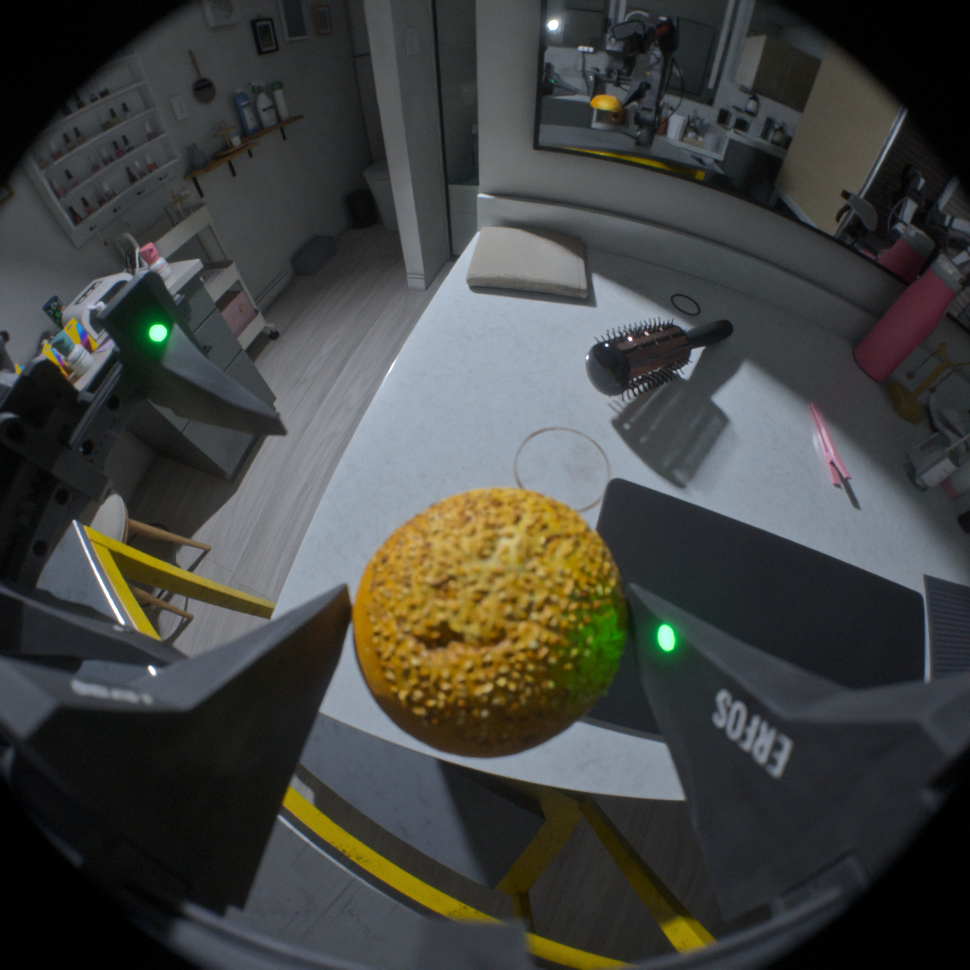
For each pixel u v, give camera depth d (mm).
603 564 84
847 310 371
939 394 370
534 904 631
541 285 399
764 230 354
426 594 76
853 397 350
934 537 252
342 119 1649
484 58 271
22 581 61
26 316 584
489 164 406
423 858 710
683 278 446
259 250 1576
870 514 272
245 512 1213
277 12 772
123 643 60
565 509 92
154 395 114
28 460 65
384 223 2129
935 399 364
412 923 133
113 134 566
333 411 1416
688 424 322
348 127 1738
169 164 817
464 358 361
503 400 335
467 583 75
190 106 779
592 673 72
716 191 340
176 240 885
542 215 447
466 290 418
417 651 71
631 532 270
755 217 345
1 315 492
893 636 207
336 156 1785
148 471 1306
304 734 66
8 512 58
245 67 870
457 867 499
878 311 351
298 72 1143
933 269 213
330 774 589
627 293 419
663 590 248
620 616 81
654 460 304
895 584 230
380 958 116
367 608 81
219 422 113
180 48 554
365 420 327
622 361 271
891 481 289
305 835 163
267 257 1653
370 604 82
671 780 187
